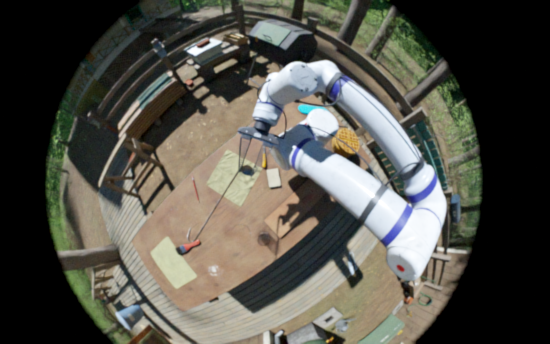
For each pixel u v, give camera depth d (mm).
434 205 141
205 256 738
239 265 732
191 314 1294
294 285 1408
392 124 217
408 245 153
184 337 1149
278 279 1421
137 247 728
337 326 1163
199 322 1269
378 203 249
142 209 1539
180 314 1278
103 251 994
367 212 270
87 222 1420
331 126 534
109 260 1064
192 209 778
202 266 727
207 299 688
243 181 799
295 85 260
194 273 716
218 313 1323
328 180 382
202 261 732
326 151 423
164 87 1318
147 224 759
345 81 266
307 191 773
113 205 1526
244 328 1278
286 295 1382
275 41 835
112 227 1464
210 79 1760
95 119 775
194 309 1318
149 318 1162
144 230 751
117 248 1408
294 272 1433
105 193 1557
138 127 1462
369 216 266
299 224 766
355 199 304
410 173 207
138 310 1061
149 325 1064
